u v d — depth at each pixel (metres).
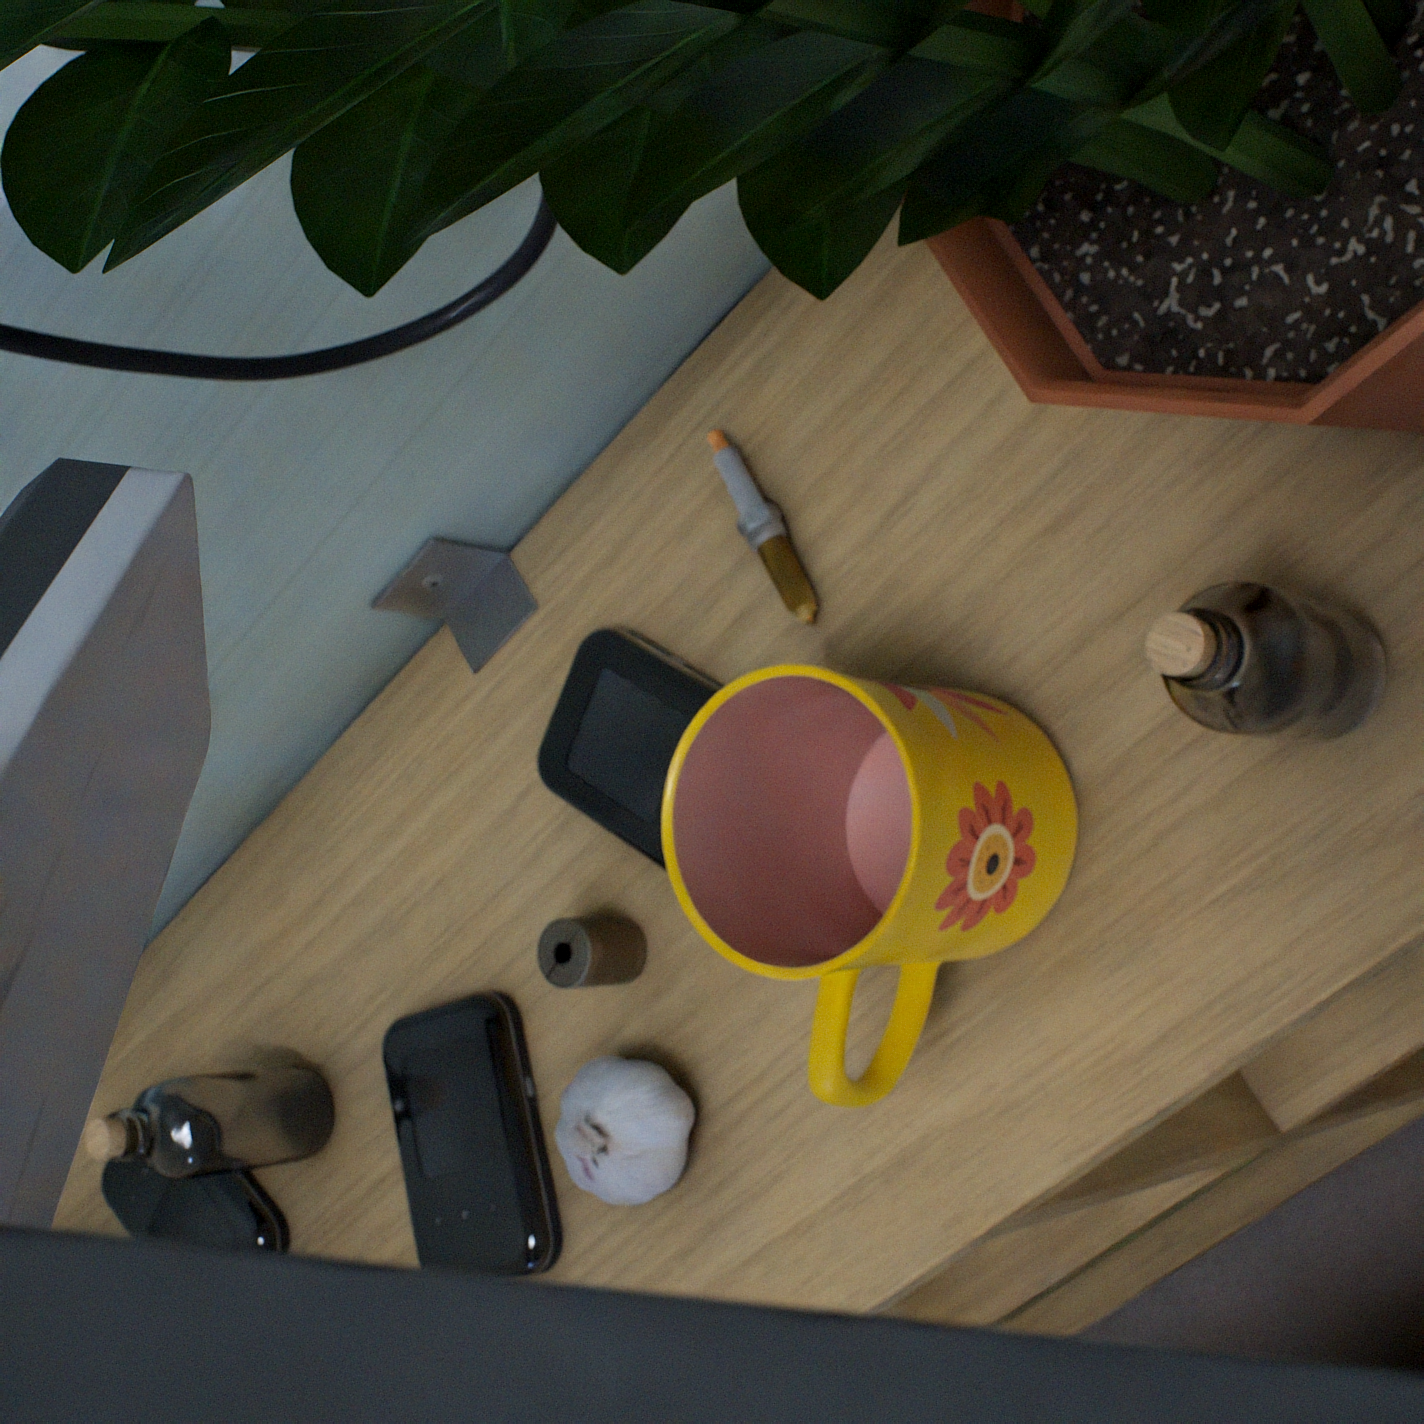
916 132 0.293
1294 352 0.421
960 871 0.531
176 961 0.852
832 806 0.619
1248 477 0.561
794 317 0.662
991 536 0.612
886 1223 0.625
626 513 0.705
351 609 0.725
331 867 0.793
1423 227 0.405
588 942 0.665
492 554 0.734
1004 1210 0.599
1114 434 0.588
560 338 0.650
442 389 0.642
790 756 0.593
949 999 0.614
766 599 0.665
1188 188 0.426
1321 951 0.542
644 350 0.678
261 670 0.730
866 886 0.619
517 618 0.733
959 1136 0.610
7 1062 0.086
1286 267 0.421
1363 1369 0.050
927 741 0.526
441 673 0.759
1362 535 0.540
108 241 0.254
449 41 0.244
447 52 0.242
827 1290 0.637
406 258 0.277
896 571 0.633
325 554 0.688
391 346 0.532
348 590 0.713
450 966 0.749
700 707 0.660
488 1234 0.710
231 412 0.602
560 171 0.319
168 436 0.597
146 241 0.184
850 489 0.645
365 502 0.674
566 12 0.237
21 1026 0.088
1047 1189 0.592
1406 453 0.534
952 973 0.614
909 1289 0.631
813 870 0.606
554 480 0.719
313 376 0.606
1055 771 0.578
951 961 0.614
